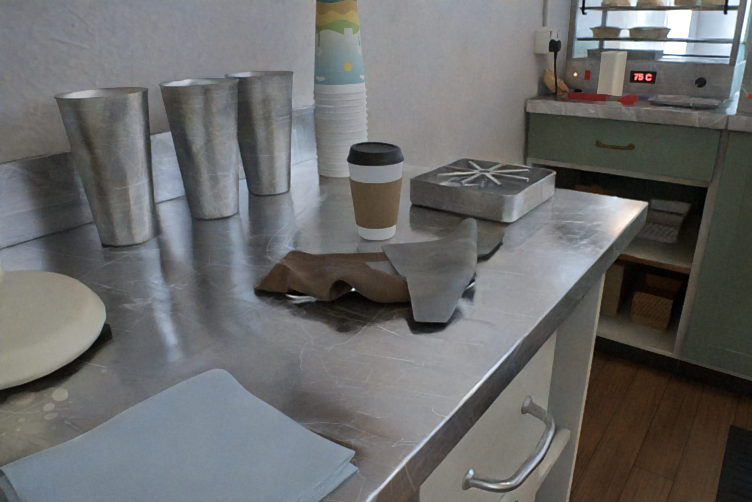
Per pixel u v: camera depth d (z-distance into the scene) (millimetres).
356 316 487
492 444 526
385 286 499
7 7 621
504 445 557
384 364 417
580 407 926
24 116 662
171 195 828
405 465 324
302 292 507
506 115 1766
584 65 1933
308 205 788
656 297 1940
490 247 618
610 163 1758
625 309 2130
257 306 507
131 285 553
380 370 410
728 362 1721
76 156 609
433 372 406
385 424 354
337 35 853
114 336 461
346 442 339
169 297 527
